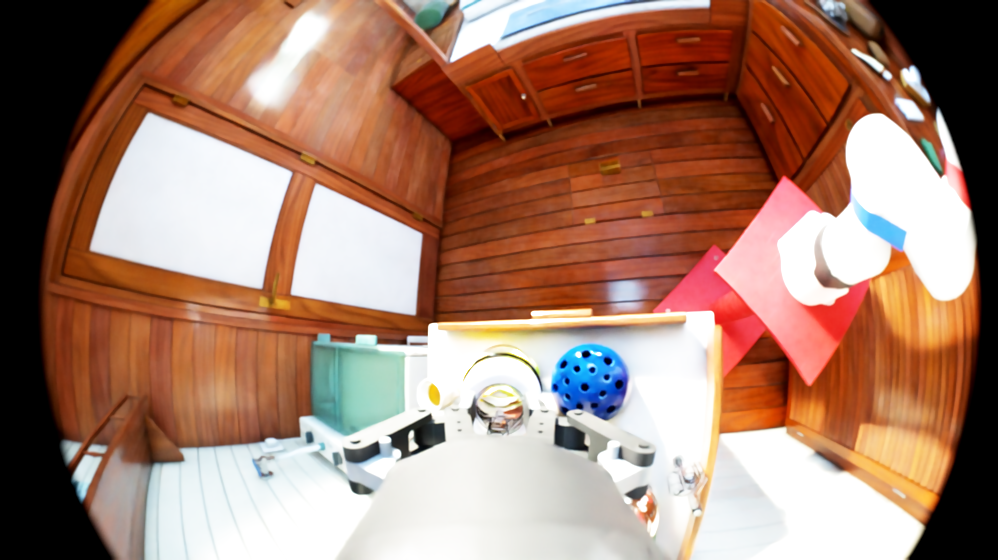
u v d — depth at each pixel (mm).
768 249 380
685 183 1093
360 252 1206
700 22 551
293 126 783
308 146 868
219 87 399
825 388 442
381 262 1330
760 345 848
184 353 441
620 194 1252
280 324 805
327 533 349
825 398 434
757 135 883
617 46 823
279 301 811
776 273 368
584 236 1316
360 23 931
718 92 921
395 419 117
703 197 1044
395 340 1377
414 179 1542
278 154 750
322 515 404
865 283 235
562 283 1337
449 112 1580
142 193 251
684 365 327
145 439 192
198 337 498
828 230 217
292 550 258
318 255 992
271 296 783
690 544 227
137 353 267
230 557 152
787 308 349
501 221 1566
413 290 1544
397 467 77
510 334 462
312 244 962
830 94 238
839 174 357
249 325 685
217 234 569
